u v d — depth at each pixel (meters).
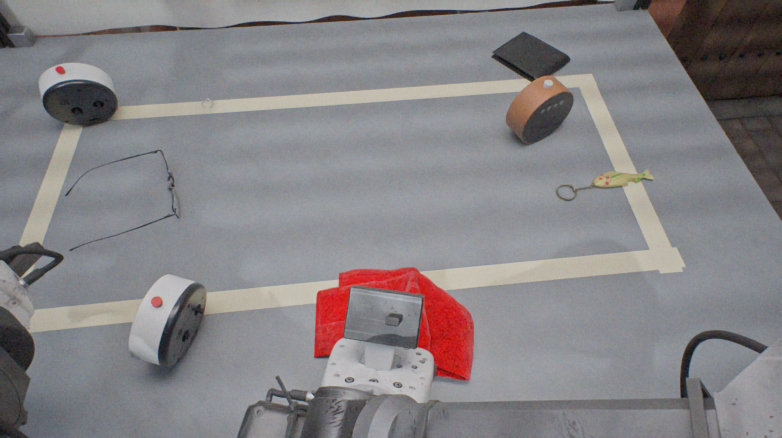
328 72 0.898
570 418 0.205
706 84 1.840
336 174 0.767
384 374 0.439
